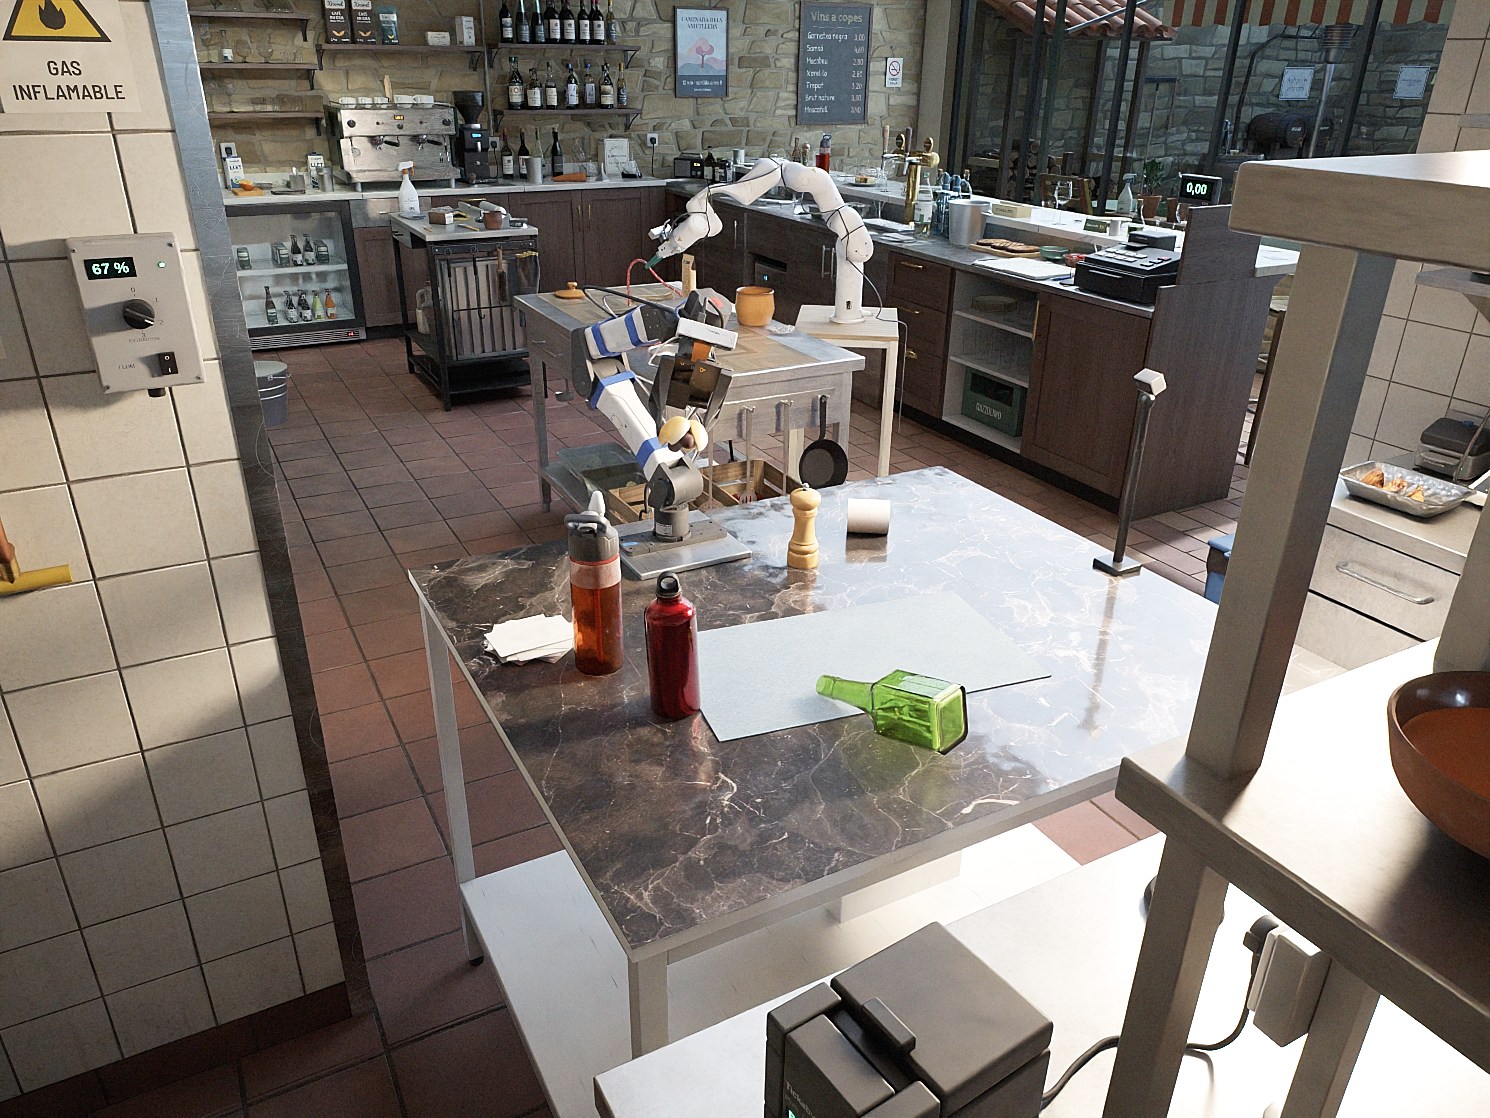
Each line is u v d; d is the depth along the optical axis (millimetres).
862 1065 826
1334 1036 853
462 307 5539
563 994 1890
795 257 6190
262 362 5419
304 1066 2015
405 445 5162
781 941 2010
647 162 7934
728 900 1152
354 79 6818
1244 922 1145
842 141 8641
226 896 1884
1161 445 4346
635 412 1929
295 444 5154
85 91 1354
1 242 1377
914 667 1591
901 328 5451
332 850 1948
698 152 8110
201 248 1483
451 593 1791
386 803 2718
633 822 1266
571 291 4072
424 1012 2132
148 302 1434
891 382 3775
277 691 1784
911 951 930
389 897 2419
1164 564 4068
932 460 5077
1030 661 1612
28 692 1599
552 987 1904
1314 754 618
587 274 7461
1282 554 536
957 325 5140
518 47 6981
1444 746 563
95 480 1534
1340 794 585
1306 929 525
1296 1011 849
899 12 8451
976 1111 837
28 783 1650
